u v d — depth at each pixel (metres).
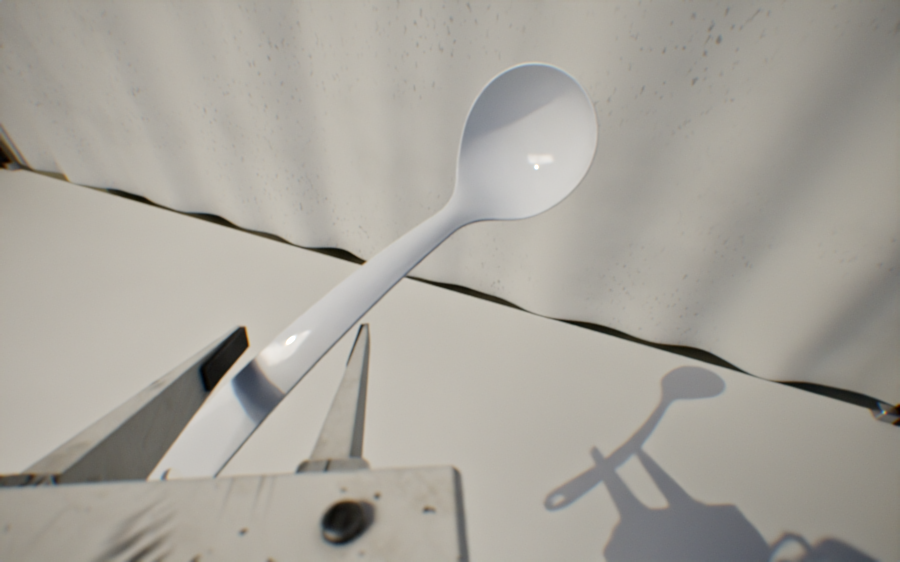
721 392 0.537
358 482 0.062
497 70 0.461
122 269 0.684
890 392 0.528
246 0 0.512
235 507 0.057
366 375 0.144
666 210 0.488
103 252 0.720
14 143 0.939
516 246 0.597
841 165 0.403
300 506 0.057
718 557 0.382
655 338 0.601
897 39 0.336
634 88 0.413
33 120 0.835
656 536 0.394
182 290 0.649
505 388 0.526
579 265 0.565
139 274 0.676
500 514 0.404
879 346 0.497
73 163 0.884
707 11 0.363
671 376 0.555
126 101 0.707
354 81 0.531
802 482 0.444
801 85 0.370
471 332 0.604
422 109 0.514
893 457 0.473
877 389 0.534
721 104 0.405
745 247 0.482
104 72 0.688
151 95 0.691
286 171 0.665
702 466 0.454
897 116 0.364
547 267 0.582
